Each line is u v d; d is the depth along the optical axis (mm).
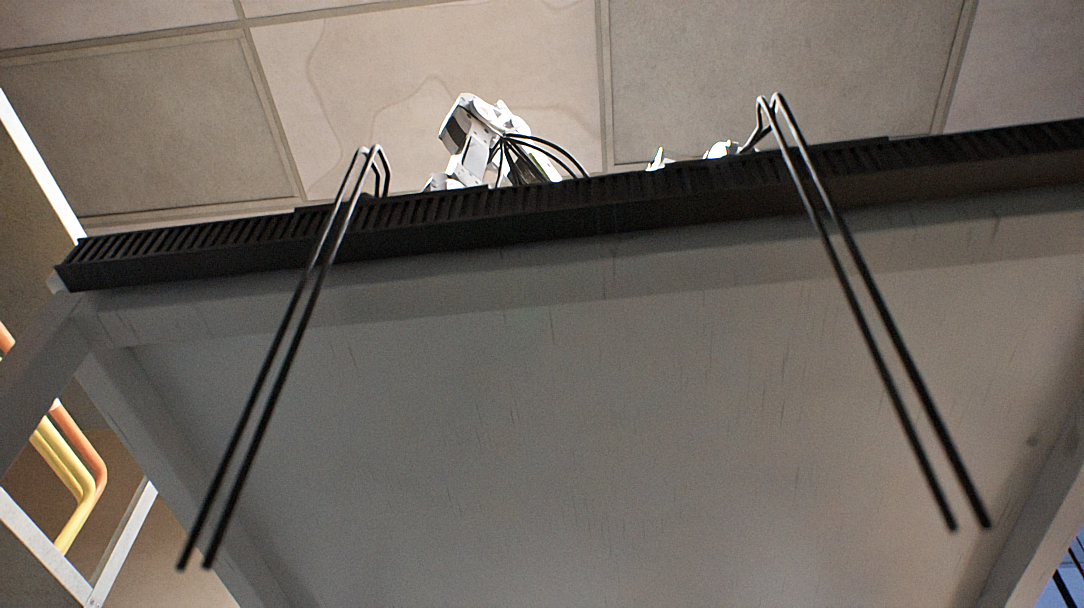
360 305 642
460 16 2118
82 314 664
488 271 614
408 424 804
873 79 2185
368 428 811
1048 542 819
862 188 569
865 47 2127
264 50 2207
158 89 2301
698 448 809
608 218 596
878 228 574
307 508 912
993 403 746
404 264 641
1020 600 897
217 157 2446
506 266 615
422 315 646
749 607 1017
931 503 853
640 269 604
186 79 2277
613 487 860
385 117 2327
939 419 347
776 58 2158
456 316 702
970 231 568
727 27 2107
